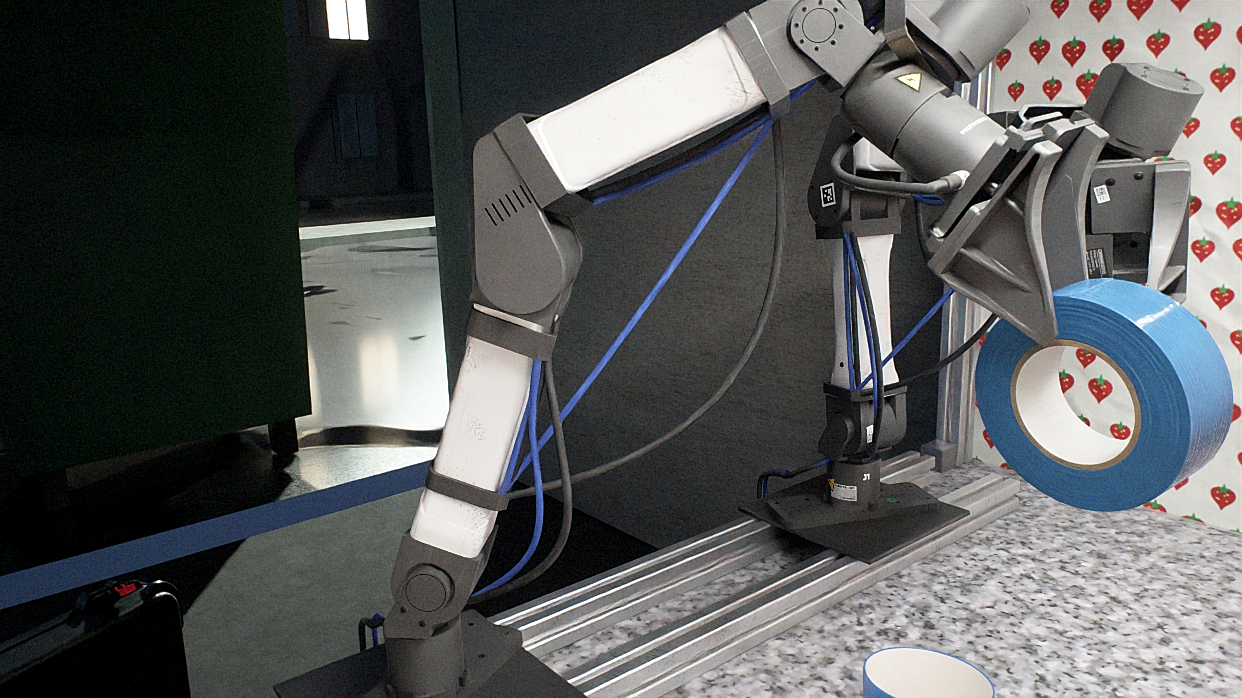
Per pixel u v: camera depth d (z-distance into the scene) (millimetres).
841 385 1040
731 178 655
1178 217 617
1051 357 597
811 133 2116
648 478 2814
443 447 683
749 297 2356
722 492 2561
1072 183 577
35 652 1353
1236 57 1023
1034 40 1196
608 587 939
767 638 902
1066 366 1234
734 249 2368
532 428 662
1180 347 507
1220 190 1056
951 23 573
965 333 1303
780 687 828
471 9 3145
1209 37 1040
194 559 2891
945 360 915
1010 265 551
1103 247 669
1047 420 597
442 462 685
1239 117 1030
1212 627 903
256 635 2427
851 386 1004
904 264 1982
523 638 869
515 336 642
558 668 869
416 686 724
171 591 1560
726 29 586
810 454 2284
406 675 723
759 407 2394
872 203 998
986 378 603
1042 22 1184
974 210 540
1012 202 530
